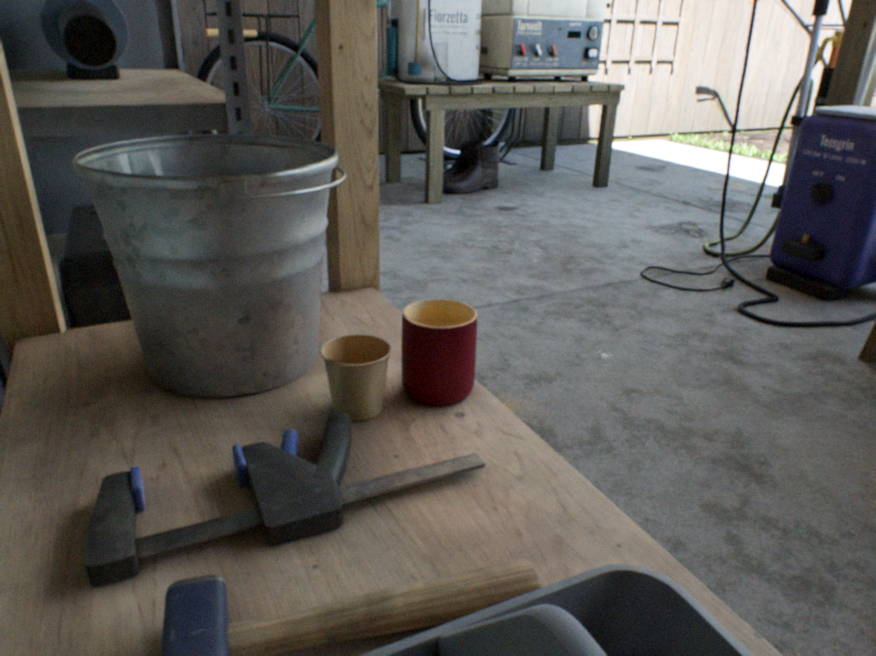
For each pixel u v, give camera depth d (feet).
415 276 6.112
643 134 14.575
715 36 14.441
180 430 2.267
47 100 3.327
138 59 5.896
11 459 2.095
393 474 1.990
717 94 15.096
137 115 3.263
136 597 1.602
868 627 2.565
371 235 3.470
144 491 1.966
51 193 5.985
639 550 1.788
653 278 6.211
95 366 2.674
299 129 11.042
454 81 8.747
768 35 15.116
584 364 4.557
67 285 3.593
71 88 3.960
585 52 9.255
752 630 1.555
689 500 3.244
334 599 1.611
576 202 8.956
